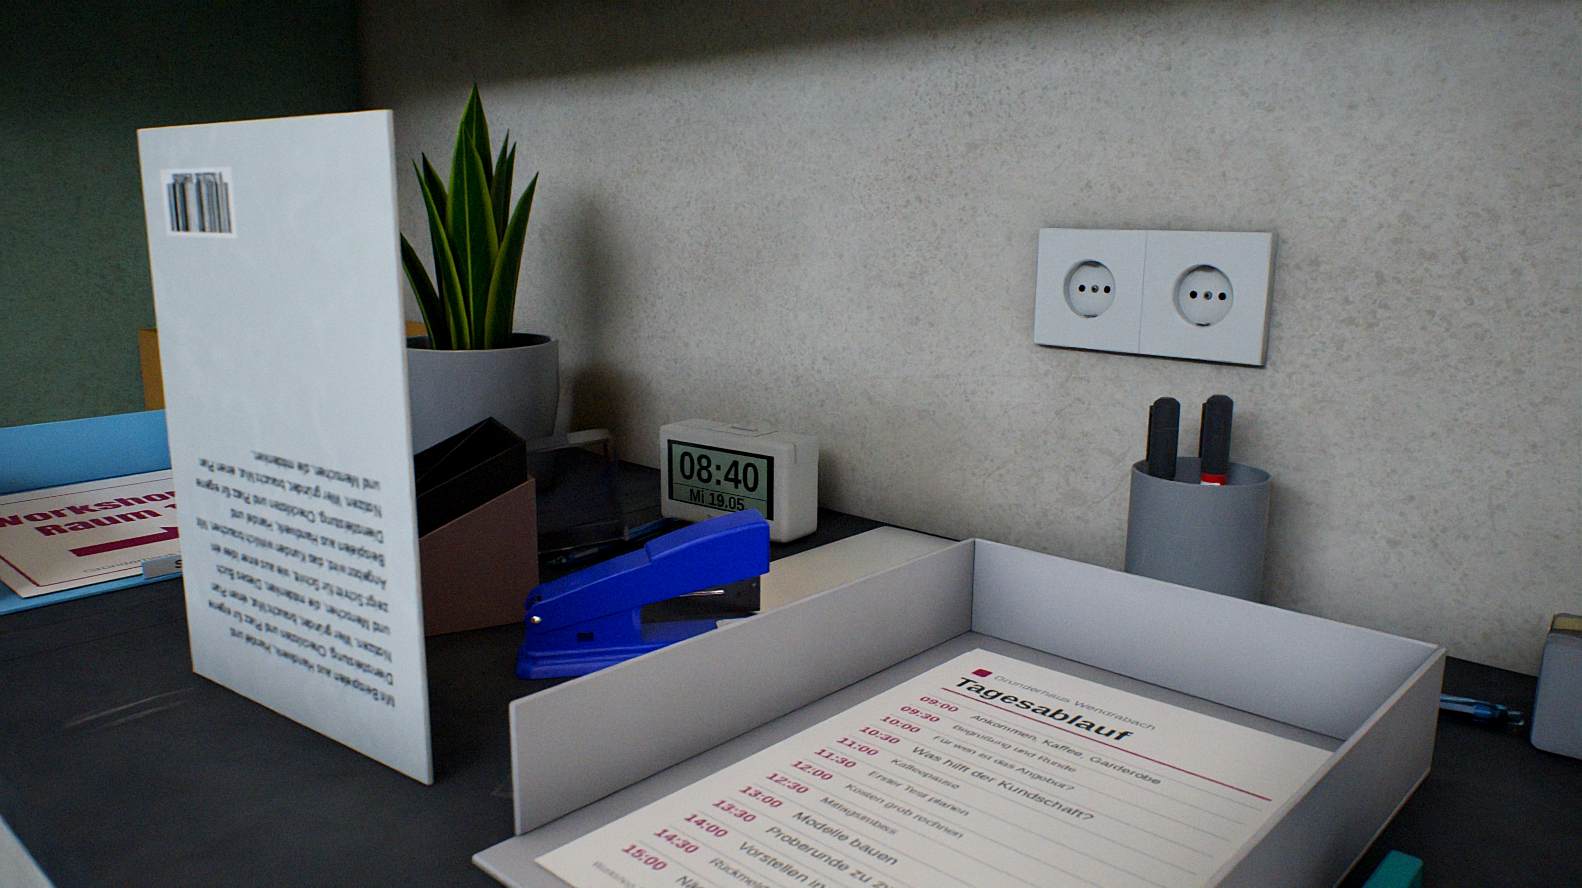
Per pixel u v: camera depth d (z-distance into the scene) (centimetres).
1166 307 74.8
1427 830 48.0
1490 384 63.8
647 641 64.7
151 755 53.8
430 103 132.7
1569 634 55.0
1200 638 59.4
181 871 44.5
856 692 60.5
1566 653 53.6
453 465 71.7
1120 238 76.3
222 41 130.6
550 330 123.1
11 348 119.8
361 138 46.5
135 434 107.6
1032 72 80.1
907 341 90.9
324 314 50.1
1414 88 64.2
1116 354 78.9
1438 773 52.9
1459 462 65.4
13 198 118.0
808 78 93.9
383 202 46.3
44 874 49.8
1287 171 69.5
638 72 107.8
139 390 129.6
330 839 46.8
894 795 49.7
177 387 59.2
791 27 94.3
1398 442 67.5
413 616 49.7
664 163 107.1
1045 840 46.2
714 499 90.7
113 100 123.4
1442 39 62.9
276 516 55.3
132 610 73.0
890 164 89.6
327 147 48.0
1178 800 49.3
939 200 87.0
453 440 76.8
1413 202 65.1
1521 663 64.7
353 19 141.3
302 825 47.9
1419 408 66.4
